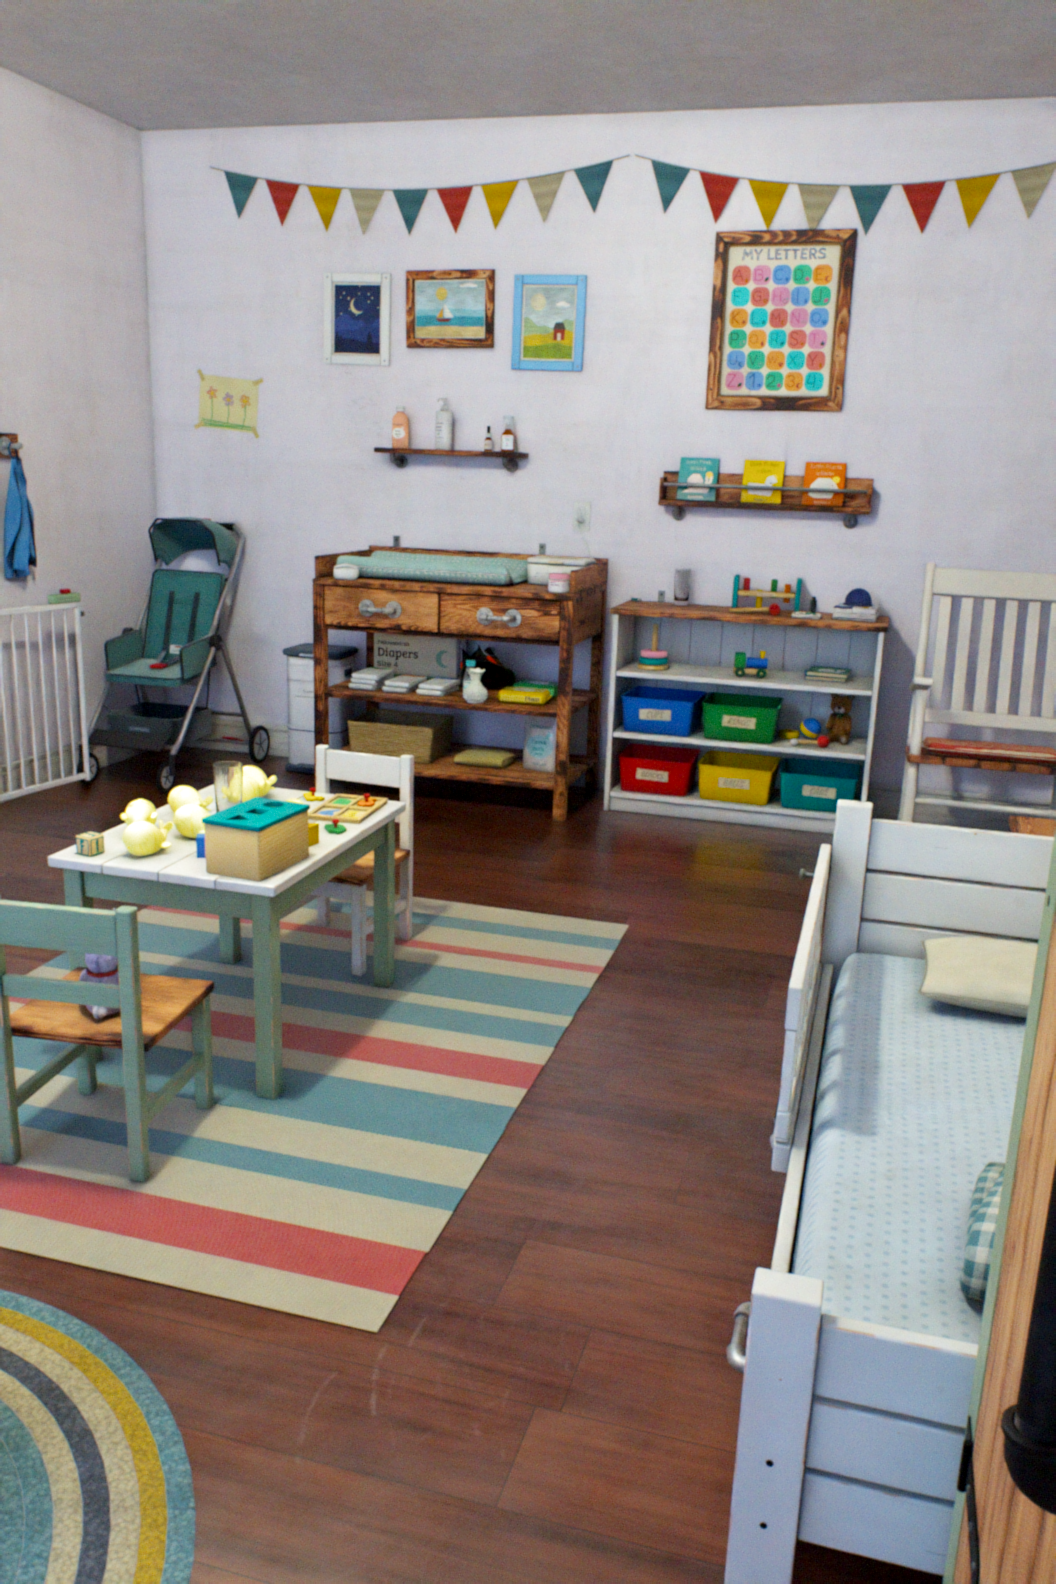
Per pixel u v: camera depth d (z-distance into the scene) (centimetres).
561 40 386.5
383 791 510.5
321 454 526.2
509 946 349.2
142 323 529.0
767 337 466.4
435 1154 242.3
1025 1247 90.0
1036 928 250.2
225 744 570.8
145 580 550.9
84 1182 228.7
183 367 533.7
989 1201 151.8
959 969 229.6
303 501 533.4
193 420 538.3
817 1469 131.8
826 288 456.9
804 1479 131.3
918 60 392.6
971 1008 229.6
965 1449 105.1
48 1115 251.3
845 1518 131.0
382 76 429.2
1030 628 443.0
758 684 465.6
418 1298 200.8
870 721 457.3
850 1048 211.4
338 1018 299.9
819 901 221.3
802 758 500.3
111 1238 212.6
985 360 449.1
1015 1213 95.9
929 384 456.0
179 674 503.9
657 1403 180.0
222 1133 247.0
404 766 337.8
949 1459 126.1
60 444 486.1
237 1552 152.9
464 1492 163.1
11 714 475.0
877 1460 128.3
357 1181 232.3
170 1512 158.0
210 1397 178.0
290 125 496.5
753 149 453.2
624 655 492.1
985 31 365.4
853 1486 129.9
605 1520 159.6
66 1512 157.3
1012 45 376.1
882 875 256.2
